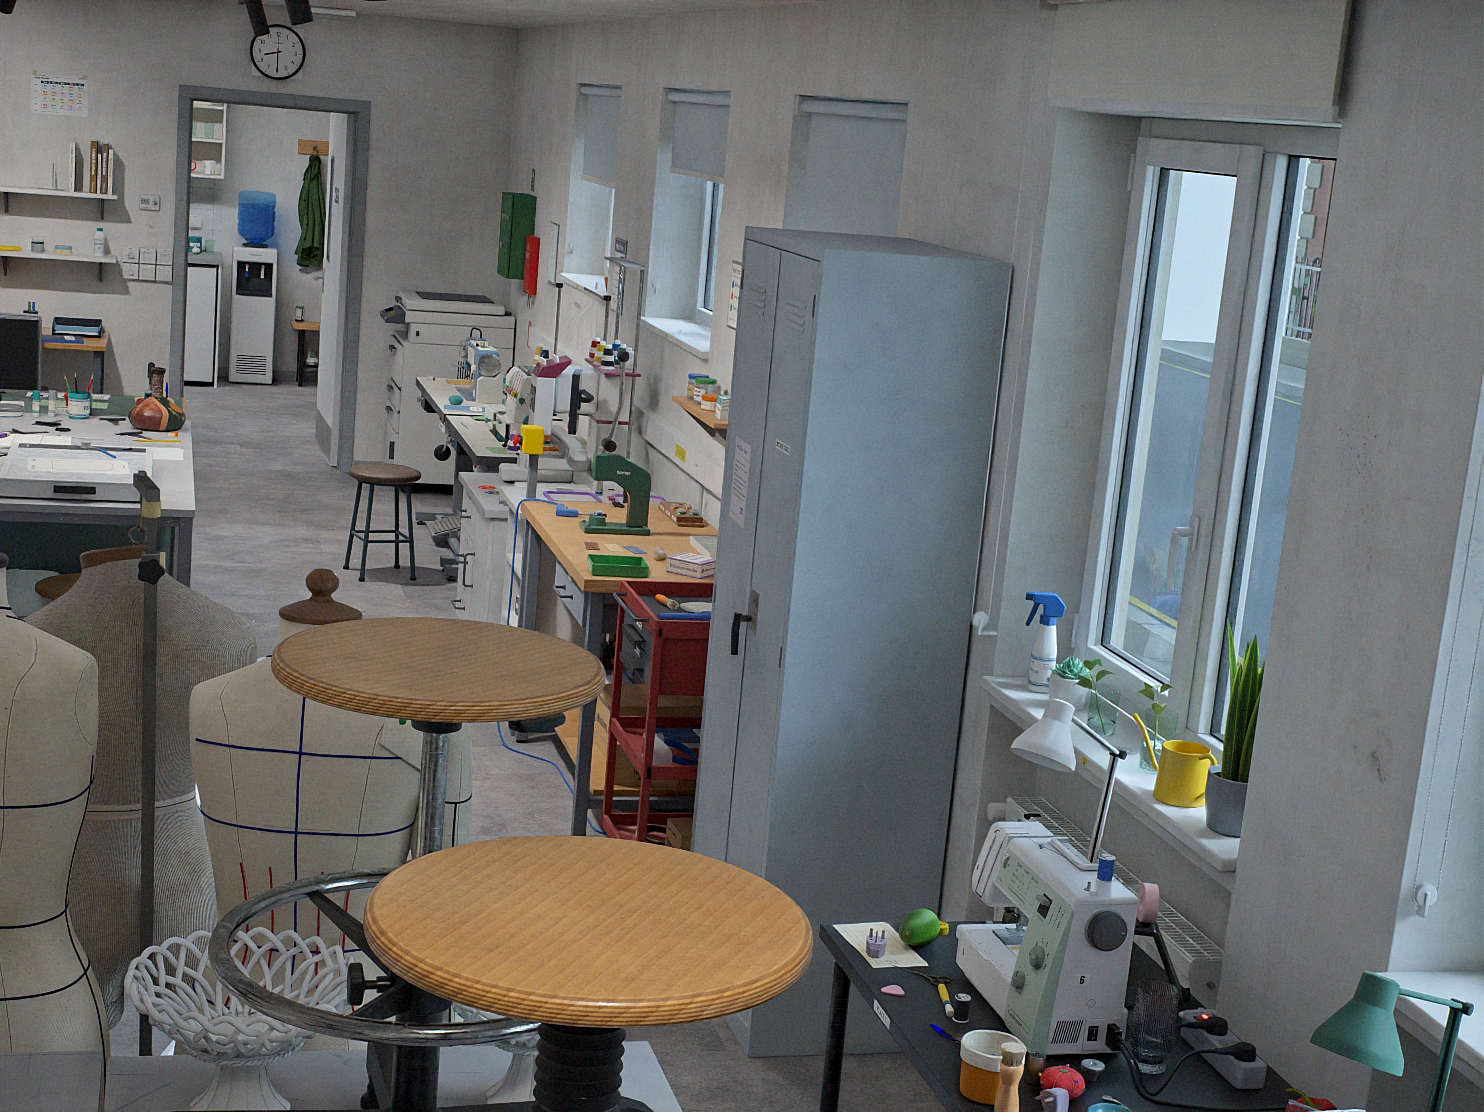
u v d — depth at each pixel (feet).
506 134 39.824
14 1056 8.744
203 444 41.996
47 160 37.907
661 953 5.137
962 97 17.210
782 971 5.096
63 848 9.052
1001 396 16.211
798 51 21.757
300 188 50.867
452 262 40.092
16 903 8.981
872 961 12.732
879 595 16.327
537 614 24.713
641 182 28.773
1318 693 11.674
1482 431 10.390
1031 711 15.286
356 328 39.874
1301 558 11.892
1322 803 11.598
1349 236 11.516
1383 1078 11.088
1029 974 11.680
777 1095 16.310
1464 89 10.535
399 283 39.930
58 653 8.812
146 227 38.577
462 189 39.842
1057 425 15.889
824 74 20.866
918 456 16.158
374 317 39.952
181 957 8.570
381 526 35.784
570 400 26.112
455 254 40.073
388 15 38.446
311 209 50.704
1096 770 14.148
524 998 4.825
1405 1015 10.774
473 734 24.730
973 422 16.209
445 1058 9.072
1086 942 11.503
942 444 16.185
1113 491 15.748
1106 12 14.343
